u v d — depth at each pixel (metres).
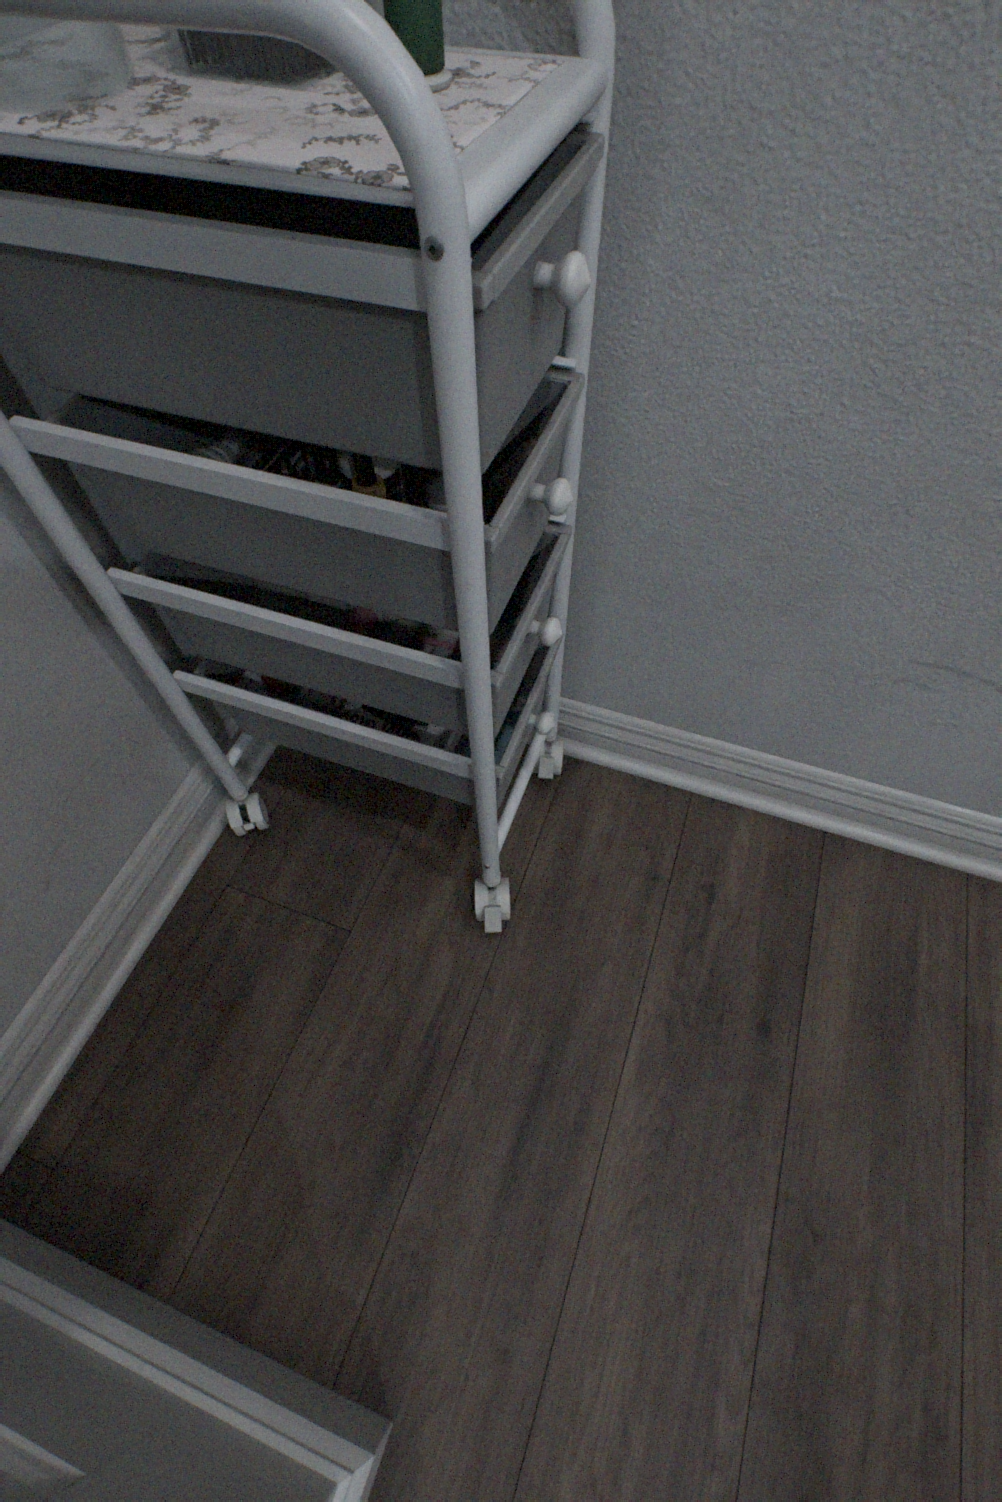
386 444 0.418
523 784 0.847
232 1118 0.763
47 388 0.573
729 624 0.749
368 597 0.542
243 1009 0.826
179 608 0.614
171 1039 0.808
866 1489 0.598
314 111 0.343
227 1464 0.478
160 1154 0.745
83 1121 0.764
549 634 0.613
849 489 0.585
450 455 0.359
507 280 0.331
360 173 0.298
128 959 0.848
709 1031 0.804
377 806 0.972
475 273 0.313
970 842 0.883
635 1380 0.640
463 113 0.338
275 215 0.496
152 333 0.408
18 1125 0.750
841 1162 0.731
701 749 0.925
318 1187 0.726
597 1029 0.807
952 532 0.584
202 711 0.888
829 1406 0.628
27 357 0.462
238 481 0.458
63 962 0.771
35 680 0.641
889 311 0.476
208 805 0.936
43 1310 0.578
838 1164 0.730
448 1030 0.809
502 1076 0.782
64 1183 0.731
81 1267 0.674
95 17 0.259
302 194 0.480
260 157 0.310
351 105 0.347
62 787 0.707
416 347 0.357
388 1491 0.602
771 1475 0.604
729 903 0.888
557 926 0.875
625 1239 0.698
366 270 0.317
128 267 0.376
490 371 0.369
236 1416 0.540
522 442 0.576
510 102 0.344
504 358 0.384
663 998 0.825
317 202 0.480
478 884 0.854
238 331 0.386
